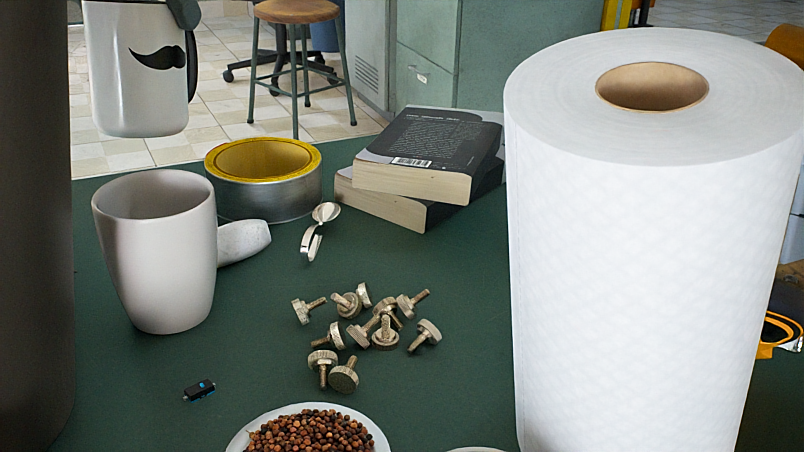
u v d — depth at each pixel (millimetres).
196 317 554
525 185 323
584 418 373
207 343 544
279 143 767
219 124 3110
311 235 633
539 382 386
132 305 534
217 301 591
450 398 498
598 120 306
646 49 351
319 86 3571
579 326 339
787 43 1096
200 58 3921
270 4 2903
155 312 534
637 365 338
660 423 360
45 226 384
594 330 335
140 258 506
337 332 530
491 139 737
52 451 451
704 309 318
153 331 548
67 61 380
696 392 350
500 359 535
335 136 3025
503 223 714
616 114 308
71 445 456
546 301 347
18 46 329
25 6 326
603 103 316
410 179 681
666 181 278
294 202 702
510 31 2554
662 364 336
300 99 3403
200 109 3259
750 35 4572
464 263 649
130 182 554
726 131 289
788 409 498
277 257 651
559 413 384
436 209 693
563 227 313
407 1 2747
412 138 738
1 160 342
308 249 664
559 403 380
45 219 383
